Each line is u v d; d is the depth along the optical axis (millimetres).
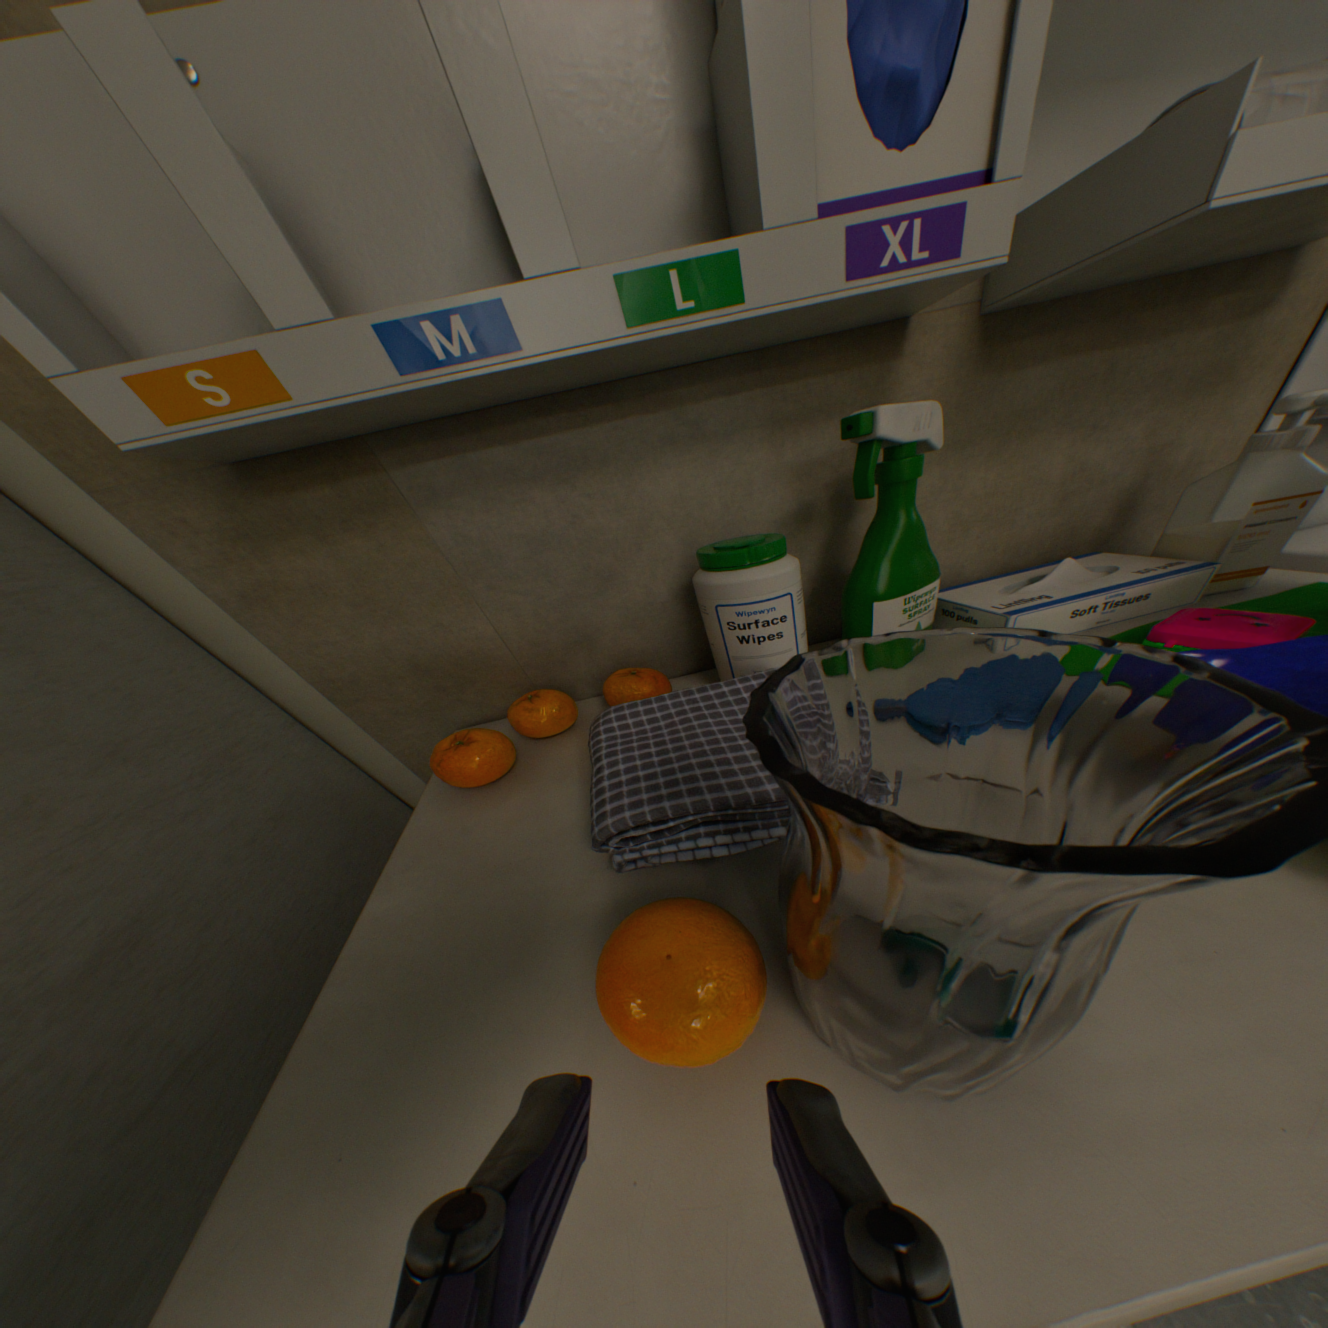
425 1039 193
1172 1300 105
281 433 260
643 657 470
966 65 201
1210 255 299
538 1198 61
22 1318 178
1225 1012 148
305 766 422
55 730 261
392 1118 169
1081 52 249
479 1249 52
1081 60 251
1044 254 272
